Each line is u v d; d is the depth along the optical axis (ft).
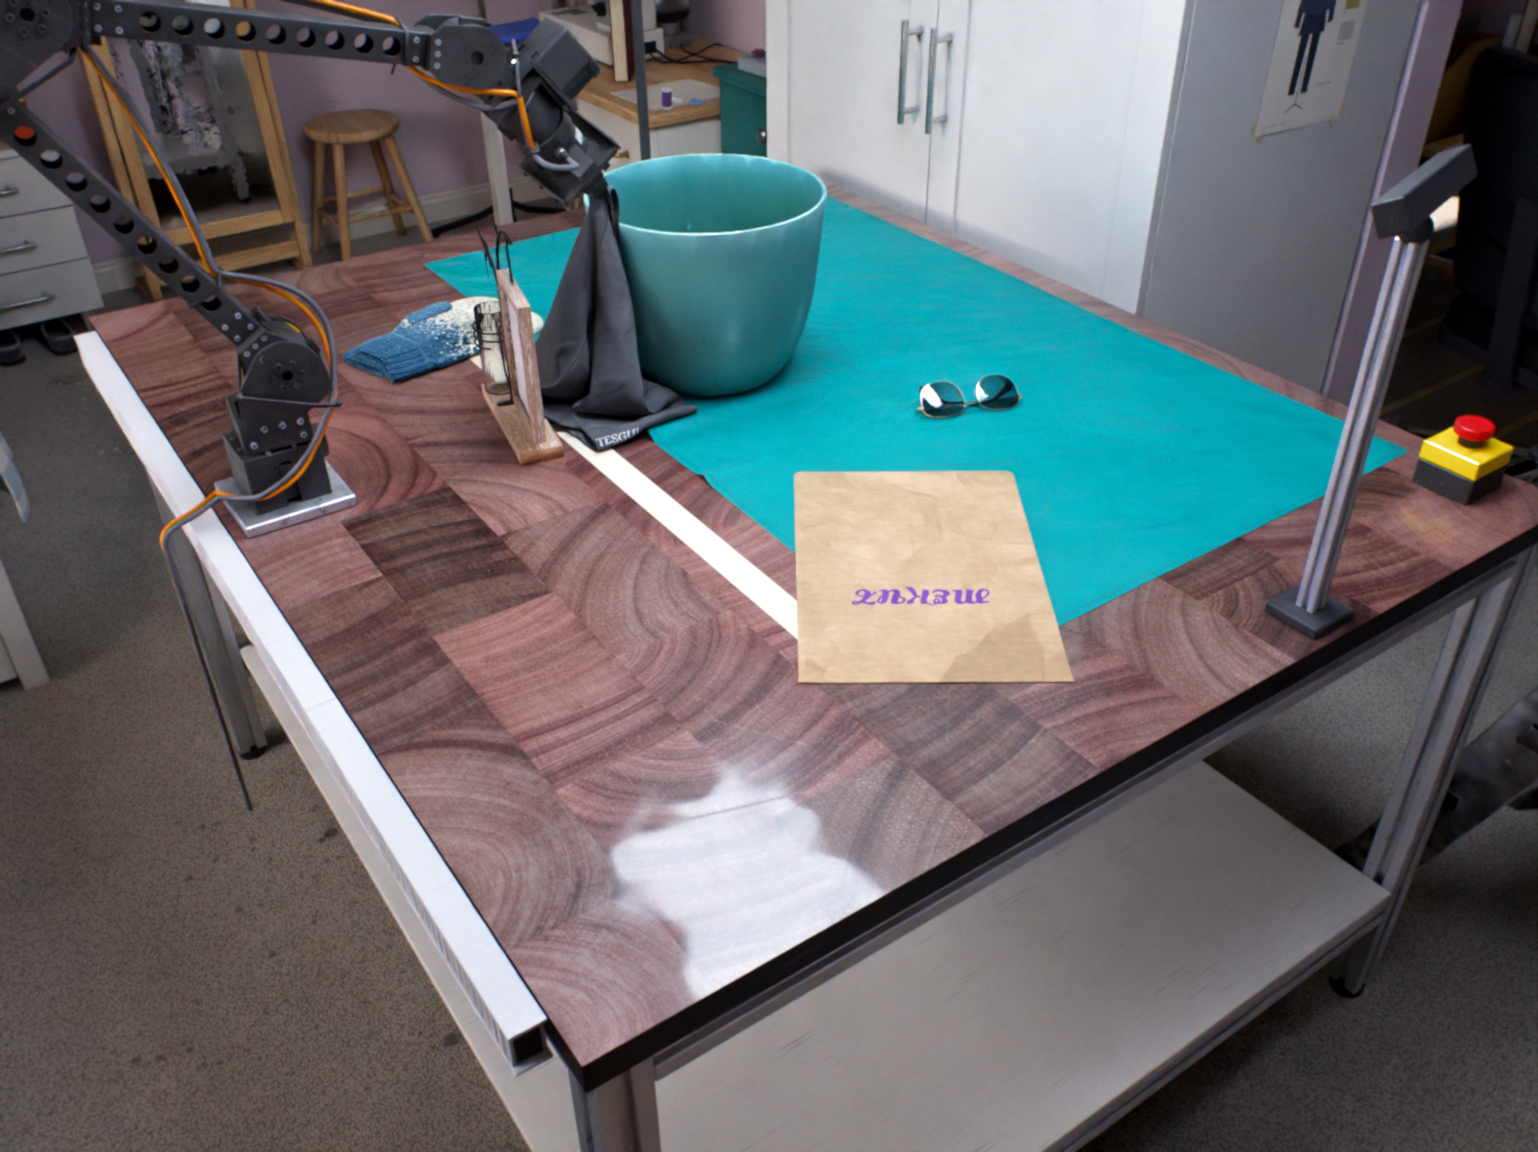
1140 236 6.448
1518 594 4.985
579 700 3.901
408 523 4.724
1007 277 6.598
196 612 7.106
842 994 5.419
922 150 7.547
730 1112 4.978
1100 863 6.004
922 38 7.240
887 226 7.219
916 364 5.775
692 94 10.652
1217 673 3.985
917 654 4.063
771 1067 5.137
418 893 3.300
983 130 7.127
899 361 5.801
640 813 3.512
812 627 4.181
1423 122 7.318
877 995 5.414
